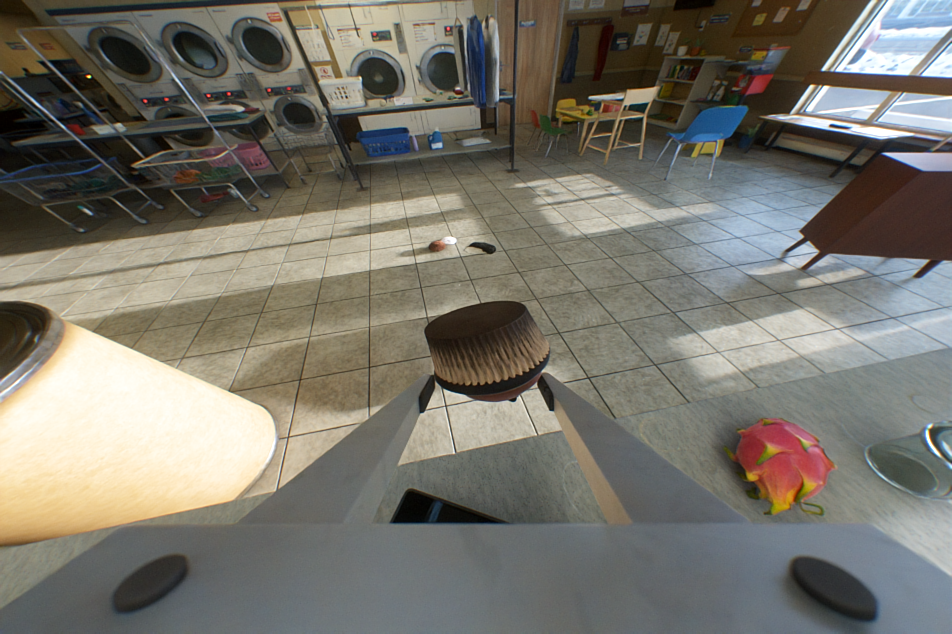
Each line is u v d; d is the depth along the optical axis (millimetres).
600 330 1602
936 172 1319
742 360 1409
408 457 1165
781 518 330
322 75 4361
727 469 369
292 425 1294
